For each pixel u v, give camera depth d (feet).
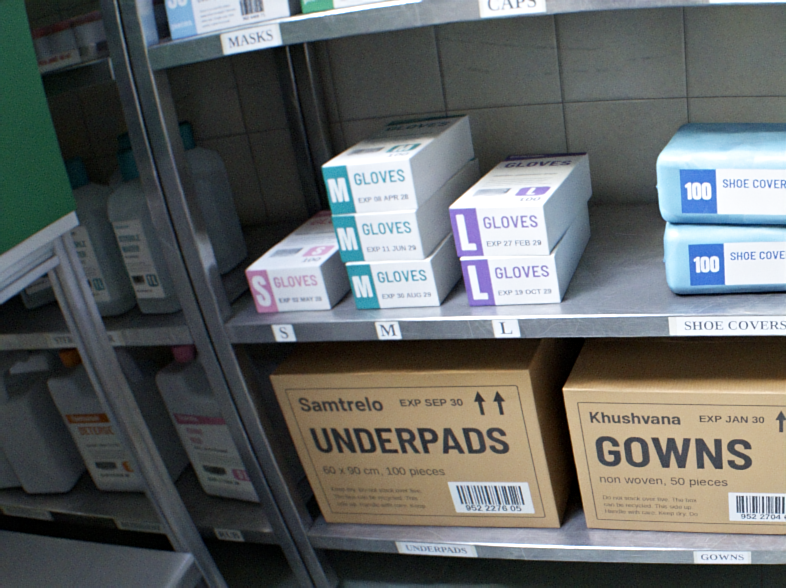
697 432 3.465
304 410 3.424
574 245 3.391
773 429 3.437
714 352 3.632
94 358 2.626
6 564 3.000
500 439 3.518
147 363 3.866
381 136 3.179
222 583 3.424
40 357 3.775
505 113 3.948
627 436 3.496
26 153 2.122
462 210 2.927
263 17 2.509
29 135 2.126
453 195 3.286
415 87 3.859
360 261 3.038
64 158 3.962
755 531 3.760
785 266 3.086
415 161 2.882
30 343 3.121
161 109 2.555
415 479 3.642
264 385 3.738
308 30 2.426
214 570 3.368
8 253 2.096
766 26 3.715
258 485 3.553
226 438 3.653
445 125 3.266
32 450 3.685
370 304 3.129
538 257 3.026
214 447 3.705
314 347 3.544
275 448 3.481
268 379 3.774
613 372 3.492
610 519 3.767
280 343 4.703
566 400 3.409
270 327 3.072
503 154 4.068
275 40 2.436
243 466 3.744
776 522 3.723
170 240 2.846
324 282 3.089
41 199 2.224
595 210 4.084
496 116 3.956
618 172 4.126
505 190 3.079
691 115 3.961
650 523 3.767
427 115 3.943
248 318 3.110
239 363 3.196
